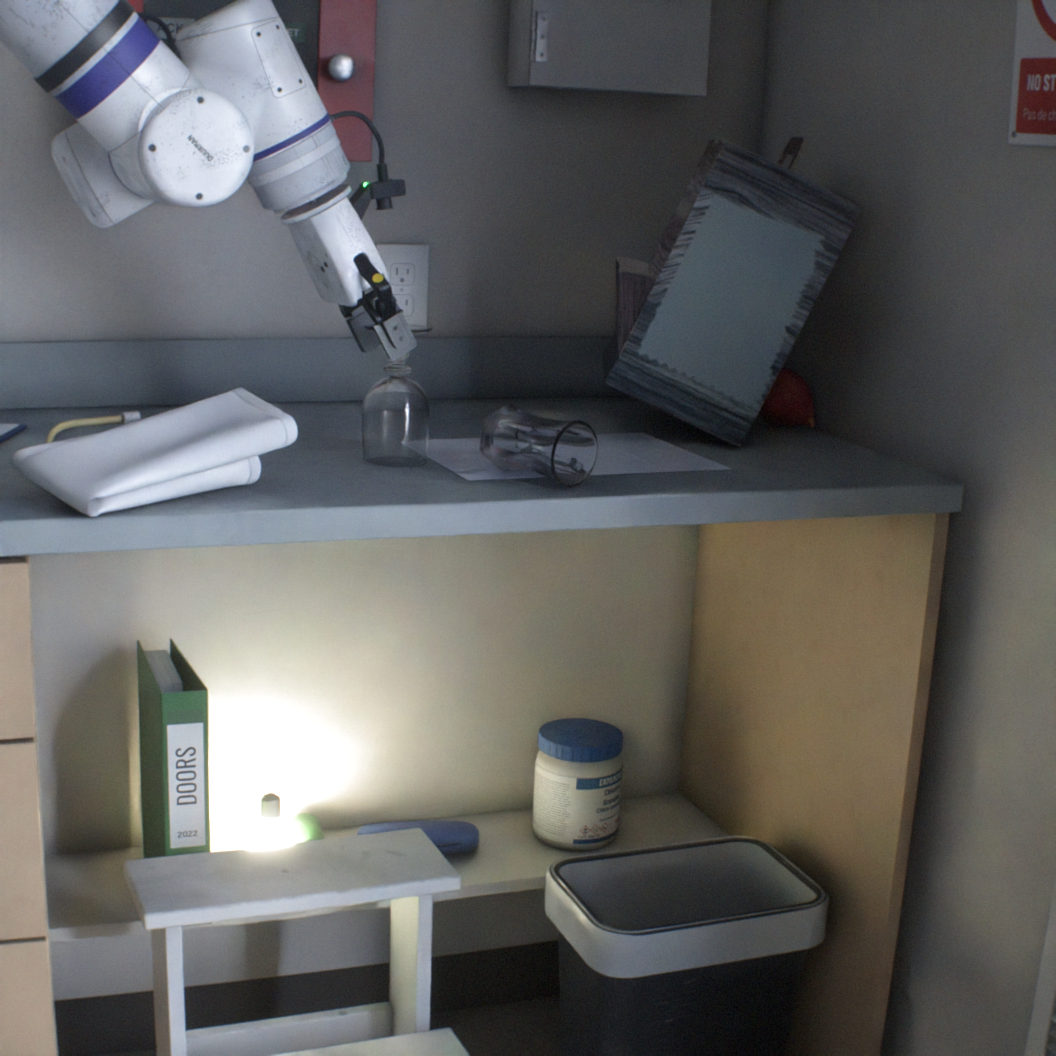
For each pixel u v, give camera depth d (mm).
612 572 2205
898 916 1824
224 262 1932
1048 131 1576
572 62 1939
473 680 2169
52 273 1861
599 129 2060
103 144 1316
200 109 1295
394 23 1934
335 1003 2224
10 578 1356
